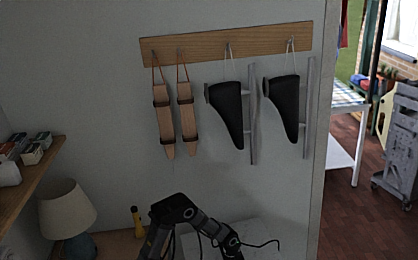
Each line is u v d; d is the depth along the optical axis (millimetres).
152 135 1324
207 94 1175
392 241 2517
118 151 1344
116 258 1379
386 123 2718
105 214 1491
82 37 1122
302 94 1300
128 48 1154
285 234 1658
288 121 1251
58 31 1106
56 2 1064
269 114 1328
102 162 1362
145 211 1505
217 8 1118
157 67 1195
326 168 3023
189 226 1573
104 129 1292
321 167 1472
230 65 1217
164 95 1191
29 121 1247
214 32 1138
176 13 1114
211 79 1236
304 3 1137
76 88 1204
